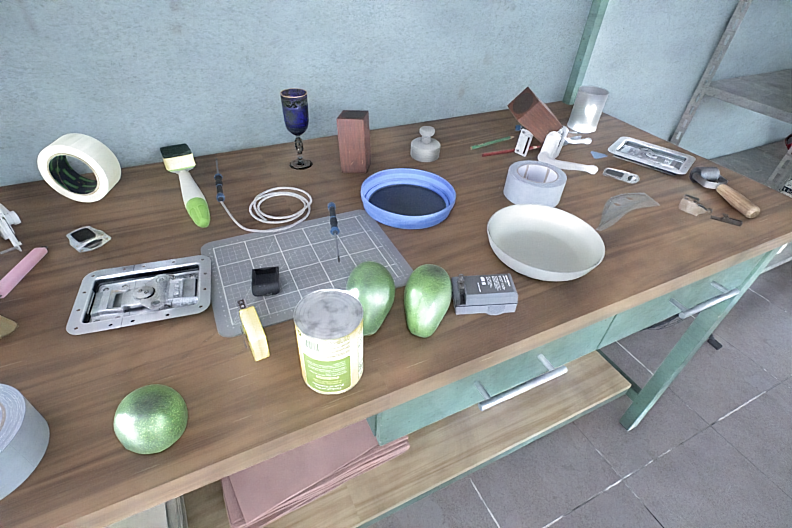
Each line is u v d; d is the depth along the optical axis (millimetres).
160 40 807
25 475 413
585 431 1401
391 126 1141
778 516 1223
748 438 1406
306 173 907
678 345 1160
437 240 742
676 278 690
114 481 417
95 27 755
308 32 912
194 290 612
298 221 756
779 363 1652
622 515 1208
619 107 1498
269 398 493
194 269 649
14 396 428
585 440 1377
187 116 907
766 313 1863
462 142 1060
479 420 1223
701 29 1442
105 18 754
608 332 784
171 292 606
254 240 715
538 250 724
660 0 1287
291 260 679
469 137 1085
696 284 837
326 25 919
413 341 567
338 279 649
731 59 1614
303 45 923
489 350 560
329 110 1038
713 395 1528
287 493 975
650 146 1046
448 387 630
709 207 865
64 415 467
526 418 1234
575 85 1262
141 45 799
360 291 537
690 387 1551
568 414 1249
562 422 1251
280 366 528
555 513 1205
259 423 469
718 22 1458
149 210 777
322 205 813
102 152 758
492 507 1211
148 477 421
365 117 852
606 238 767
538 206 769
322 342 438
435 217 749
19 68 744
